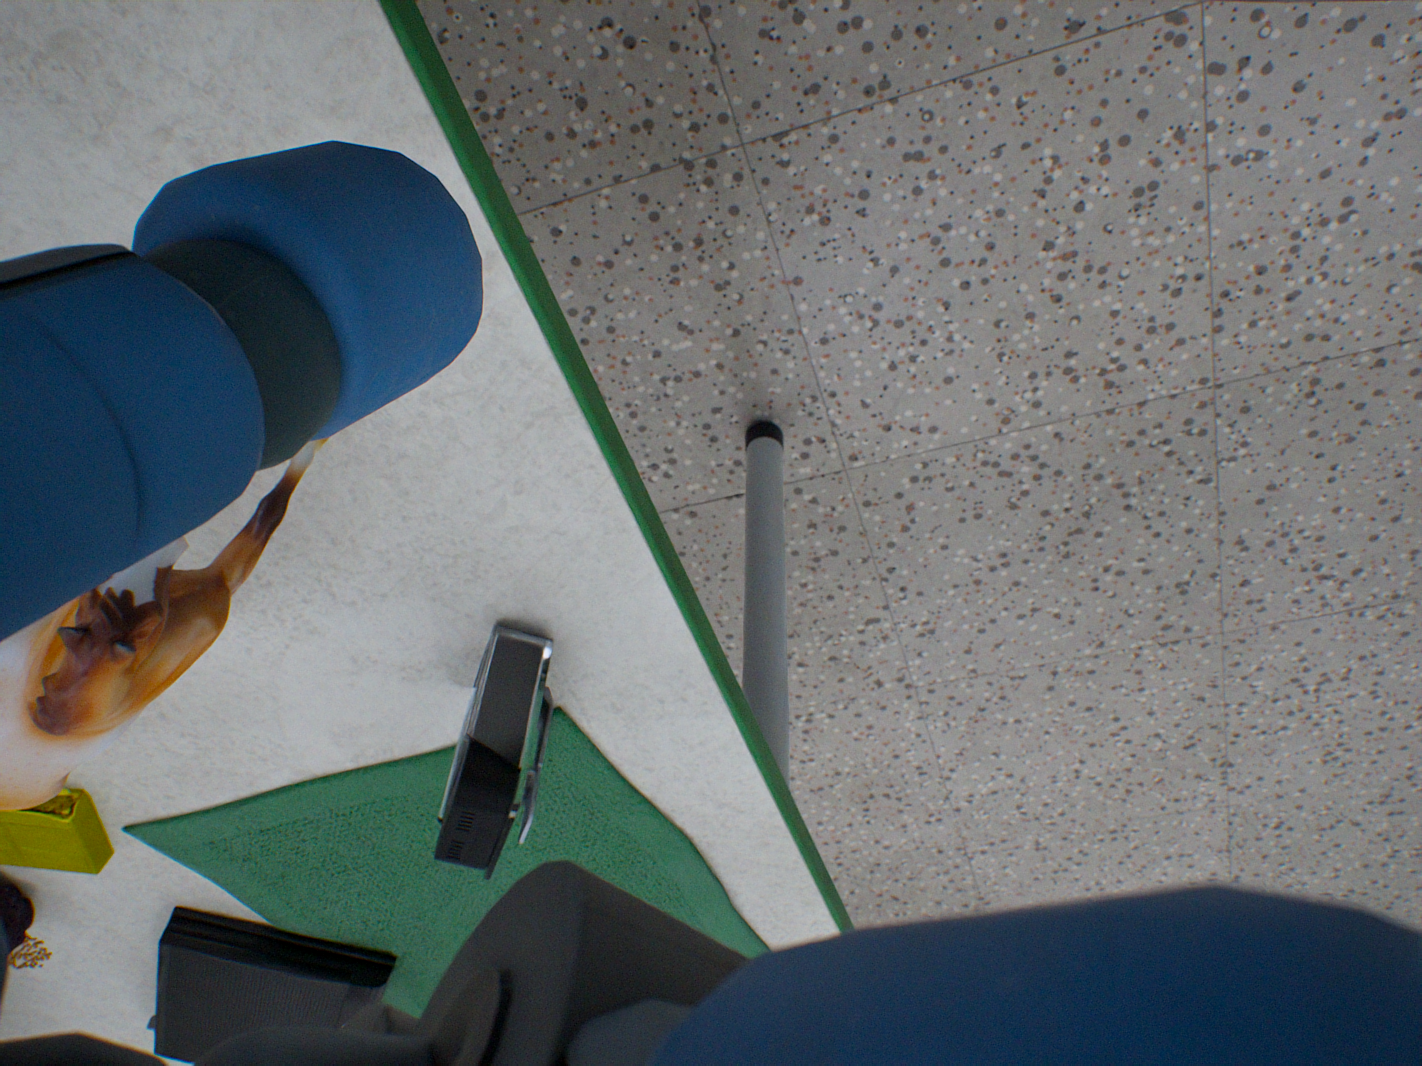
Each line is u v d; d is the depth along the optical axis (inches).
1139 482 47.99
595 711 20.23
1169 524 49.53
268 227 3.33
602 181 39.77
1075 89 36.88
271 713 20.69
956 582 52.54
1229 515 49.03
